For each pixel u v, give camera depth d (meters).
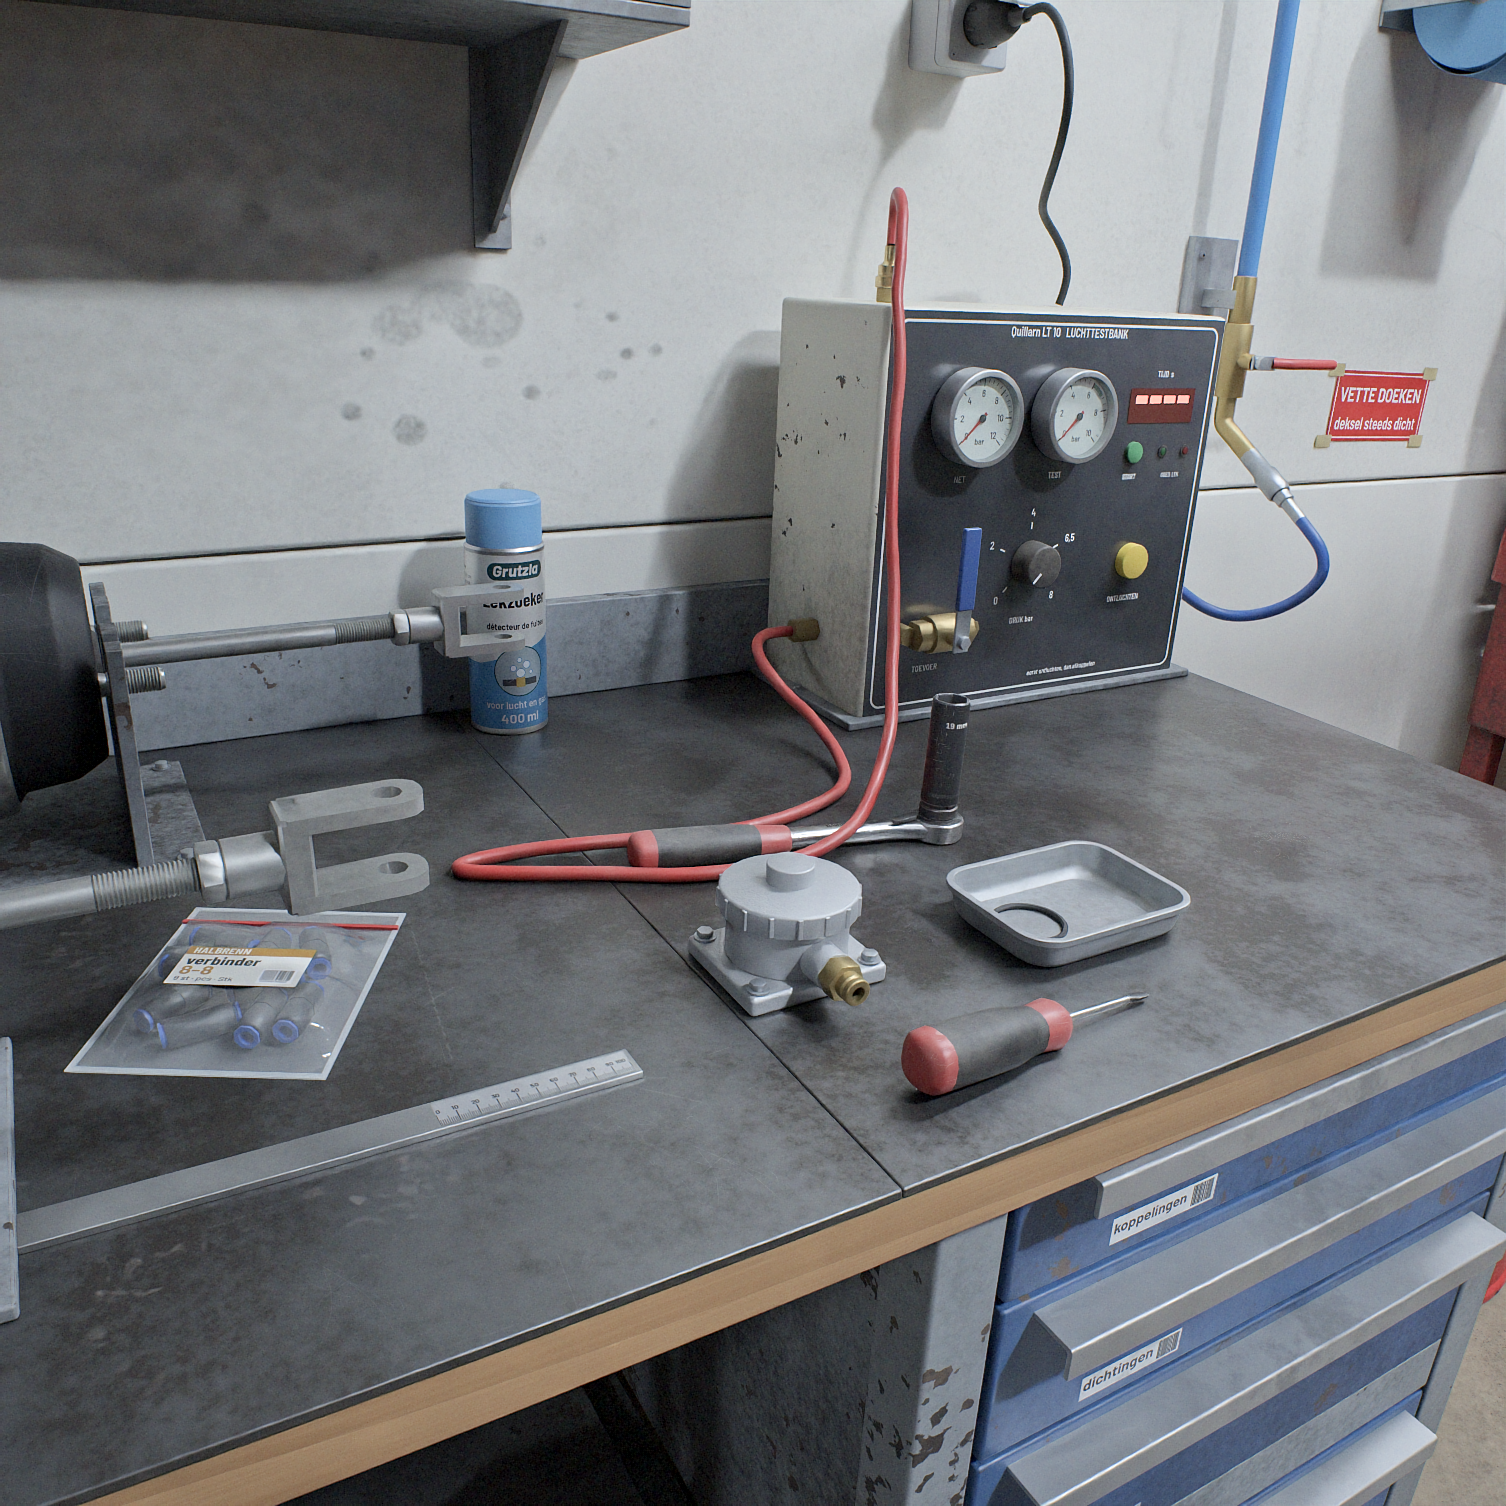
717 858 0.846
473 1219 0.533
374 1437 0.464
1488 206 1.625
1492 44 1.335
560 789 0.969
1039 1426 0.784
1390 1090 0.867
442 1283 0.499
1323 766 1.085
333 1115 0.593
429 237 0.999
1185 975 0.747
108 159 0.874
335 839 0.870
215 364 0.953
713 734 1.095
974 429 1.054
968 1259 0.683
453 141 0.983
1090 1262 0.747
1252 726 1.176
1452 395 1.720
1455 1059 0.902
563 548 1.147
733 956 0.714
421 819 0.907
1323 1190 0.843
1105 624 1.244
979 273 1.268
